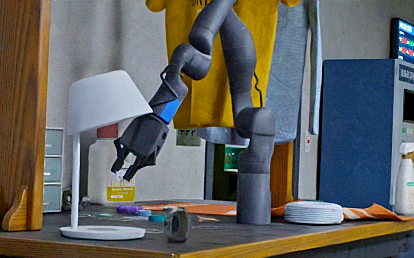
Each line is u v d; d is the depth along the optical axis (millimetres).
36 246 2000
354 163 5229
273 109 3304
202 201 3747
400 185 3387
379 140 5167
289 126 3280
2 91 2261
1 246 2044
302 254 2529
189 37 2525
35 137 2213
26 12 2235
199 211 3122
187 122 3171
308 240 2417
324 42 5407
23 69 2234
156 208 3189
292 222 2831
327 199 5296
